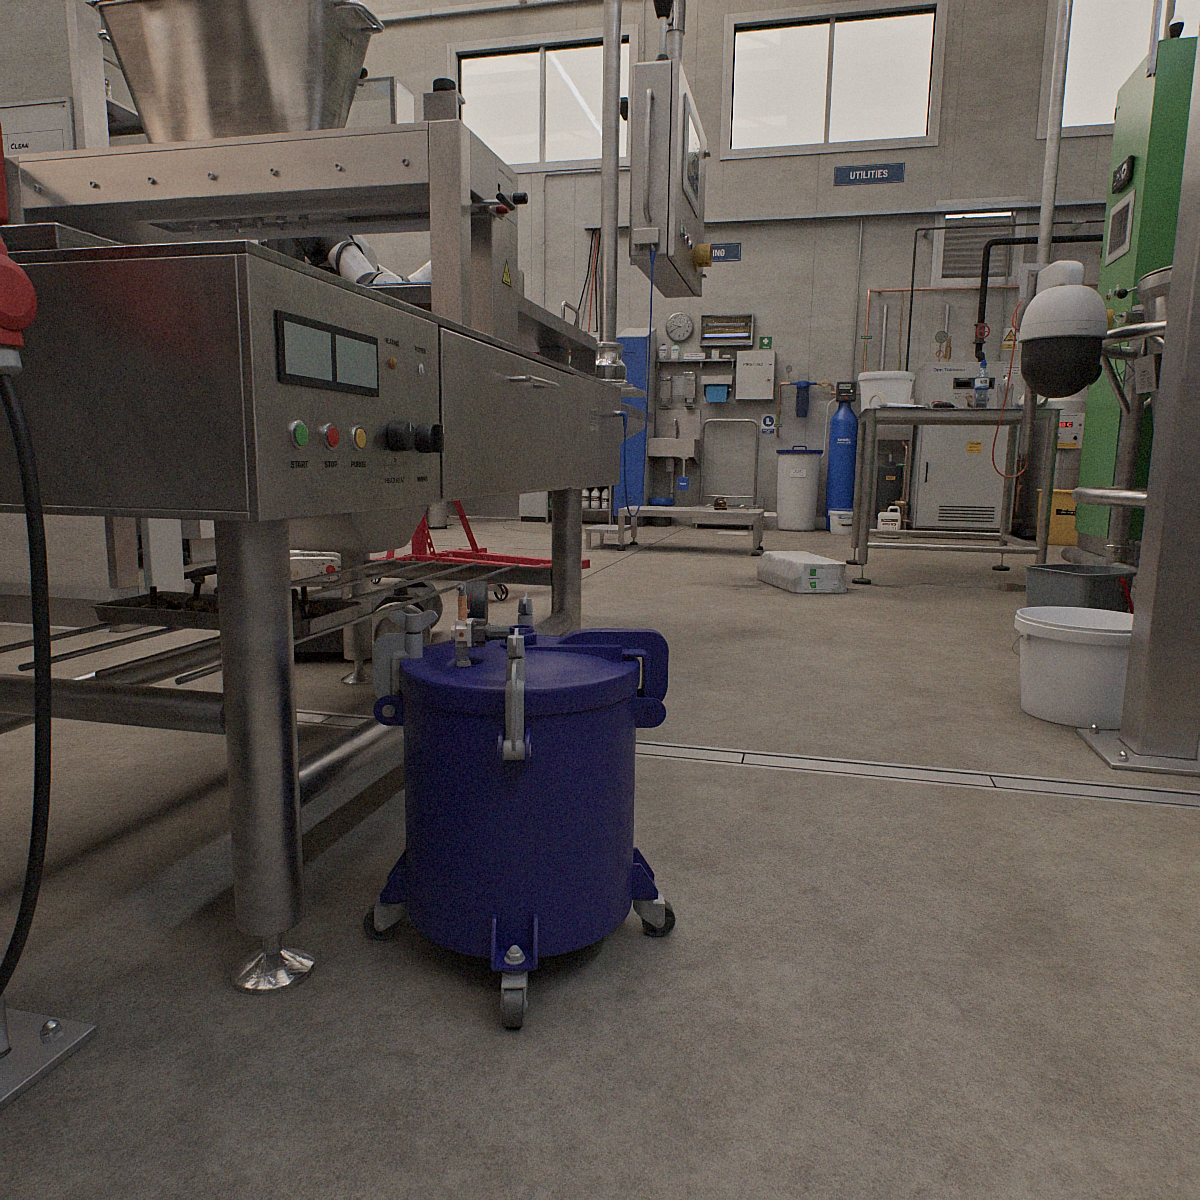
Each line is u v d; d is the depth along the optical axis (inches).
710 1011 40.01
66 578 125.81
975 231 314.09
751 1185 30.41
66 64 113.58
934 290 314.06
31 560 30.26
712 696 93.80
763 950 45.08
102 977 41.91
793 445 336.09
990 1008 40.54
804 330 328.90
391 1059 36.50
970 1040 38.26
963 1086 35.41
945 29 302.79
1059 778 70.64
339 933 46.08
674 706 89.75
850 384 315.51
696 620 138.63
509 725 37.66
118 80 380.45
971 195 308.94
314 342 35.46
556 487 69.99
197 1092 34.45
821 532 320.08
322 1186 30.10
